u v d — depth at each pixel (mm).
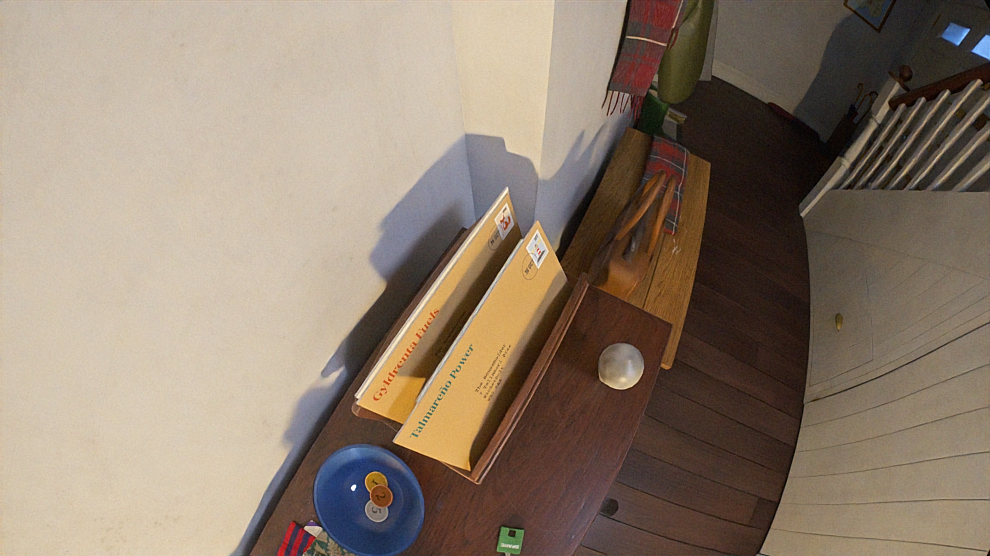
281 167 175
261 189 168
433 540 249
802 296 1169
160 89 78
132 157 80
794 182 1561
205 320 159
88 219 65
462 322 289
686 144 1684
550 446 291
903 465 241
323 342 293
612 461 279
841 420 636
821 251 1149
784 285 1206
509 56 249
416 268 410
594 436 293
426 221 380
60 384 52
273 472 275
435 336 261
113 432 89
